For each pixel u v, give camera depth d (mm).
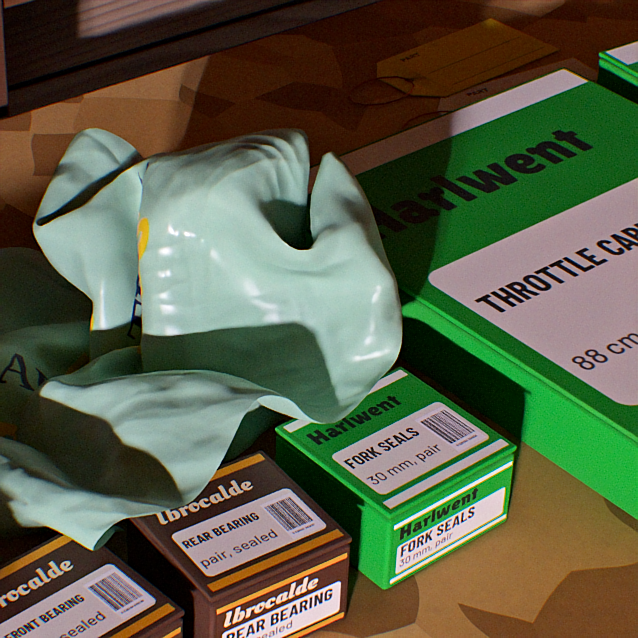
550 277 715
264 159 645
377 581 615
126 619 549
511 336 681
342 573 589
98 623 547
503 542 637
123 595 557
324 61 934
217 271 652
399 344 645
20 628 544
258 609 573
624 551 636
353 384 641
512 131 811
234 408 594
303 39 953
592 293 707
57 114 877
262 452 617
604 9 998
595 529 644
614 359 672
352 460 618
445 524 620
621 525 647
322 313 653
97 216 673
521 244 734
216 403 599
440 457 621
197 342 651
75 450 620
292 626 587
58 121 871
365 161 784
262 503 595
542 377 662
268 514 590
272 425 686
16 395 650
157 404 603
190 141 860
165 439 595
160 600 556
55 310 735
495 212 754
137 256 679
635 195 769
